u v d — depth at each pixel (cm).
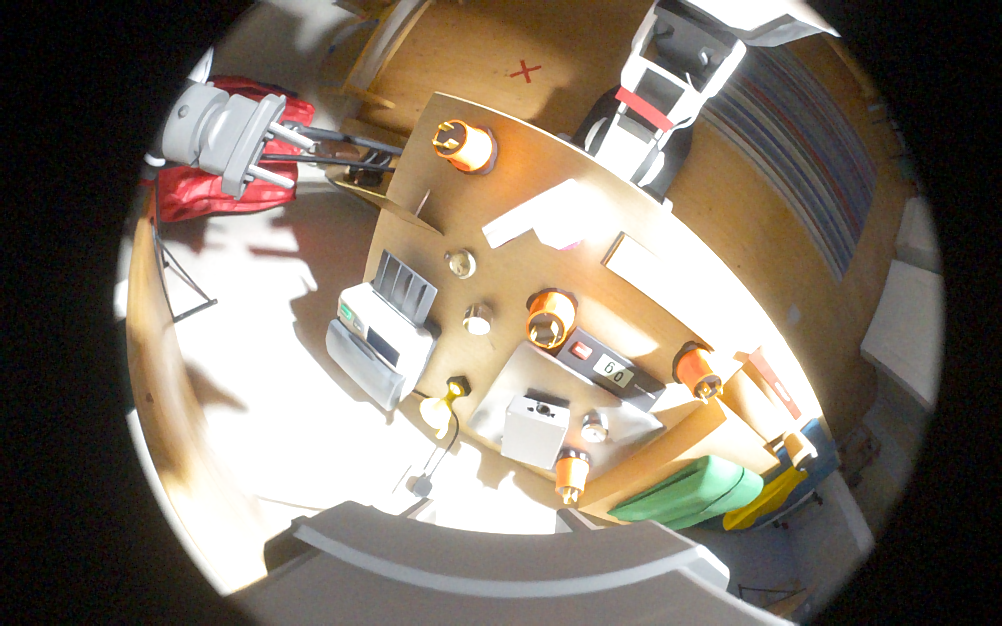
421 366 40.3
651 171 45.6
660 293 28.2
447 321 39.8
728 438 28.2
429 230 34.0
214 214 34.1
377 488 30.2
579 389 34.0
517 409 32.1
